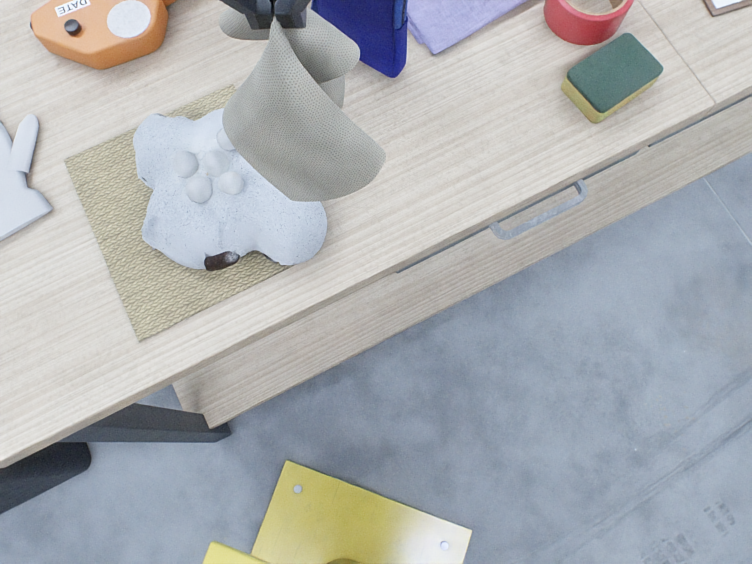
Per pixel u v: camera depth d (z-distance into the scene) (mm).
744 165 1632
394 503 1419
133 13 743
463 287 1373
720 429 1456
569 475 1437
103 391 660
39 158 735
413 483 1441
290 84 374
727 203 1605
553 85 744
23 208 708
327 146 413
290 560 1392
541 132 728
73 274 696
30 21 787
